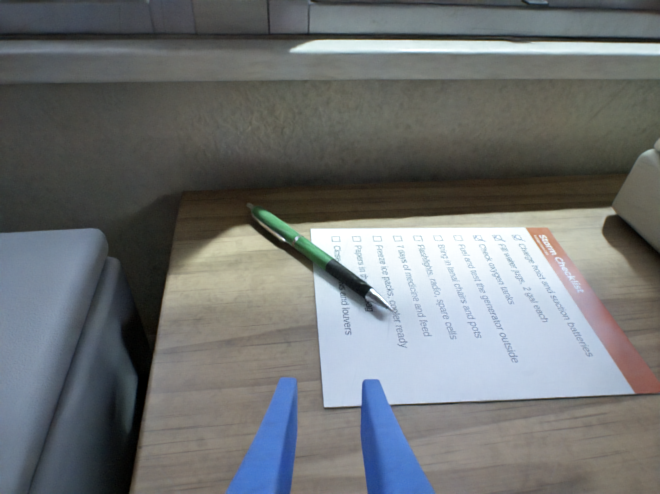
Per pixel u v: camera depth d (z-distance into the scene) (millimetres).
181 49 283
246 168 373
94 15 289
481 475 194
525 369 236
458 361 238
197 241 306
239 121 346
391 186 371
